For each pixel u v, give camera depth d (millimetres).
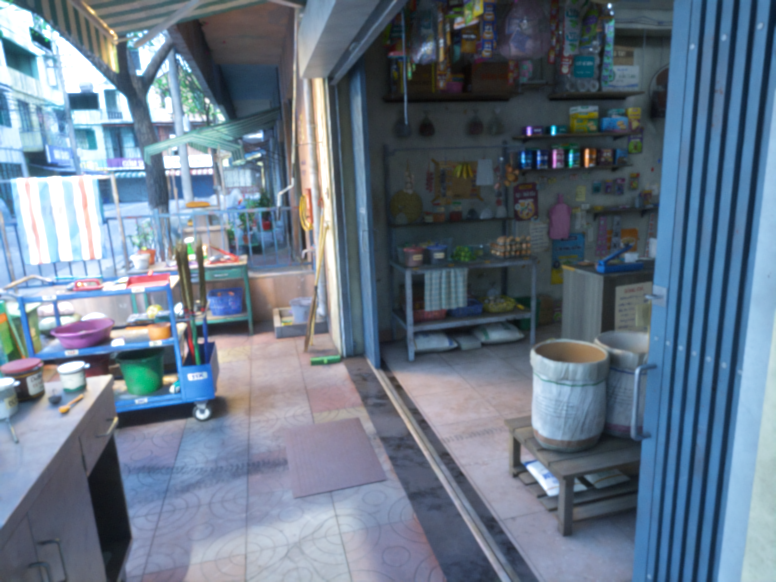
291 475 2666
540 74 4576
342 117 3989
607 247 5112
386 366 4112
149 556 2138
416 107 4363
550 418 2181
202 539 2225
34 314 4211
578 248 5035
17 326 3958
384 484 2558
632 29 4482
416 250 4039
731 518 702
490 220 4529
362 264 4118
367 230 3796
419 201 4519
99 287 3054
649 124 4950
